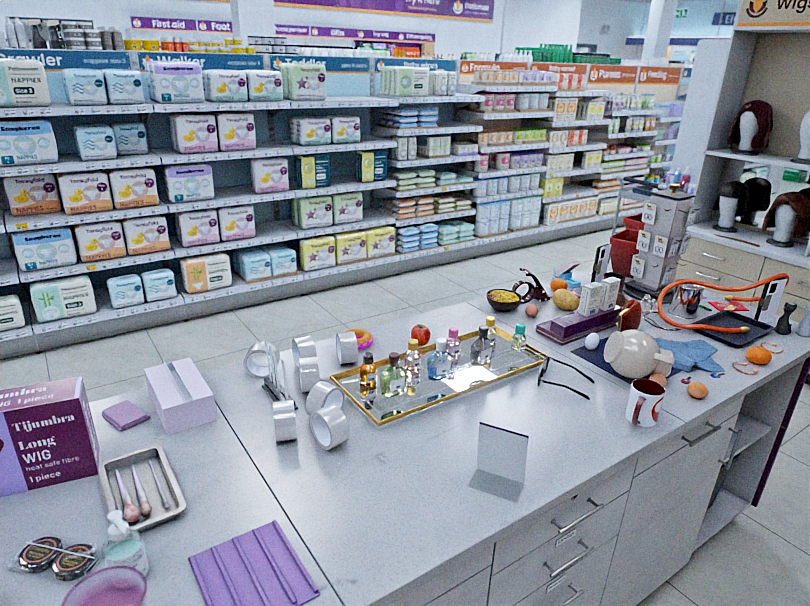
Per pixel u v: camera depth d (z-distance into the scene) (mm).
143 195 3551
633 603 1840
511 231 5536
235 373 1596
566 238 6039
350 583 975
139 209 3546
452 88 4592
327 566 1006
